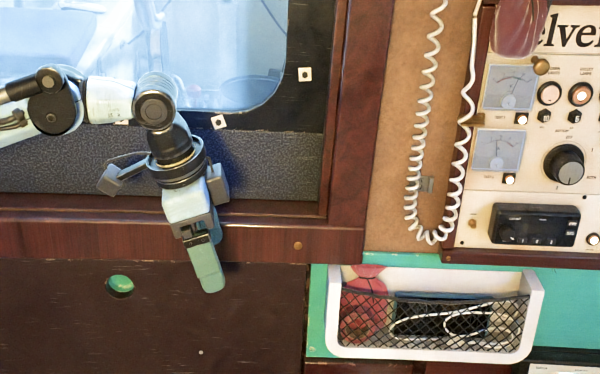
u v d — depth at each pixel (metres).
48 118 0.702
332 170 0.896
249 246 0.936
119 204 0.944
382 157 0.906
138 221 0.916
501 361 0.997
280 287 0.977
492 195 0.917
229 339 1.016
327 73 0.890
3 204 0.931
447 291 0.994
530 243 0.920
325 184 0.922
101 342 1.010
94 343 1.011
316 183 0.962
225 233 0.926
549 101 0.852
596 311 1.018
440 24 0.811
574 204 0.925
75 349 1.014
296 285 0.976
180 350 1.022
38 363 1.023
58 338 1.004
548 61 0.836
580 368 1.023
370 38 0.814
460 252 0.945
